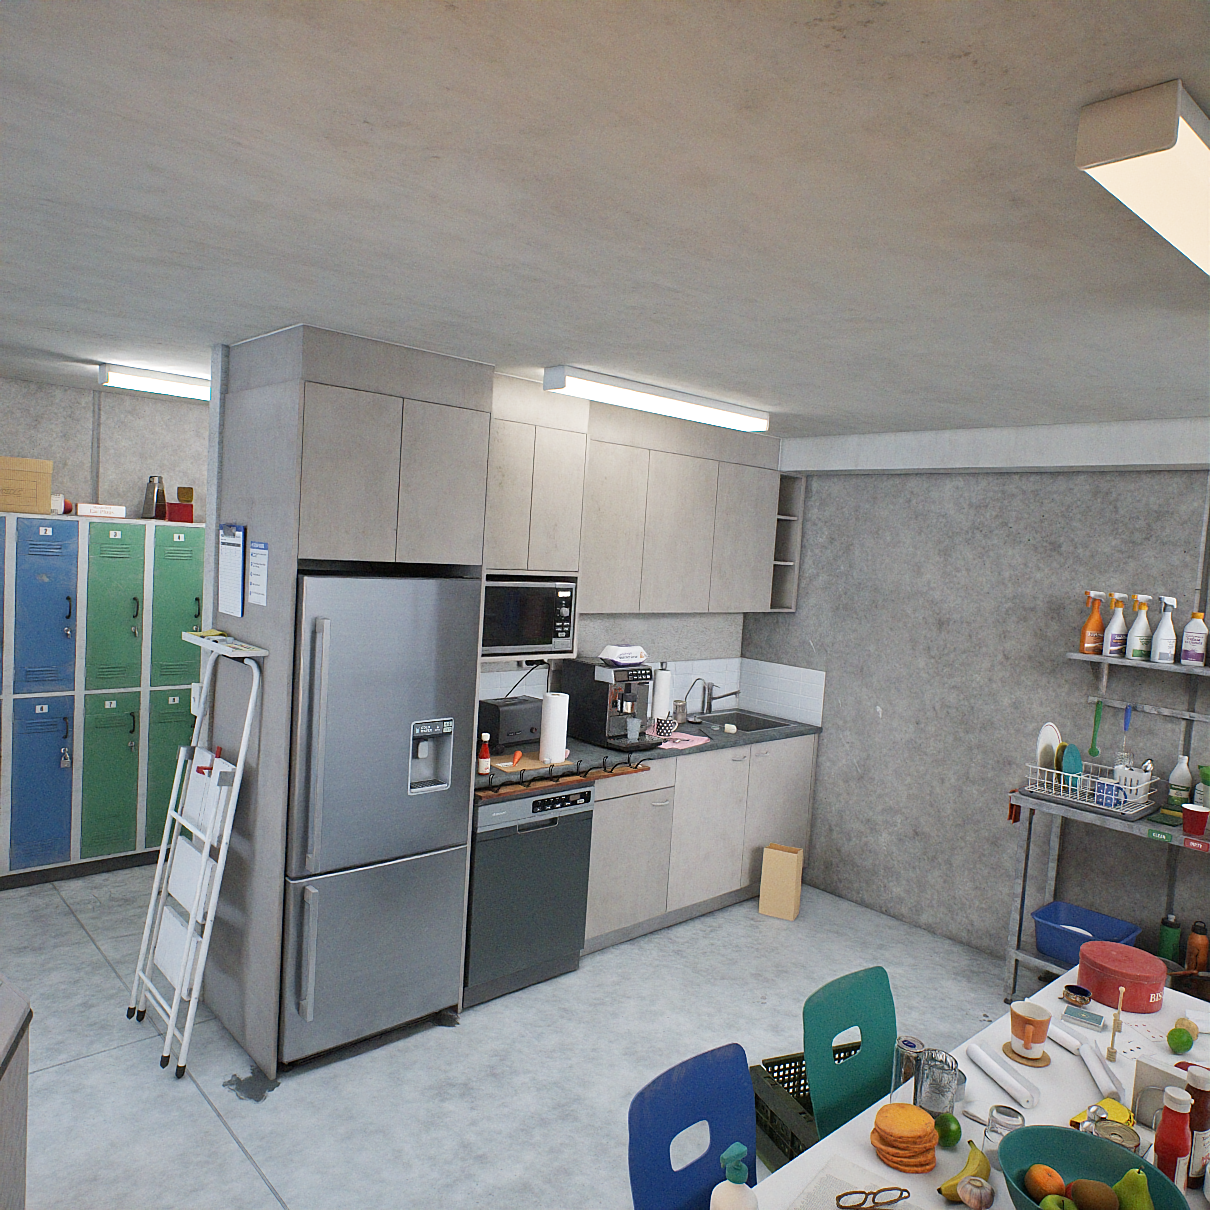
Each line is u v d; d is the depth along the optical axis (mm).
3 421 4543
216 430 3331
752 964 4087
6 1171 2057
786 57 1153
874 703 4807
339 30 1157
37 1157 2589
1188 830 3390
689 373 3288
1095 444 3781
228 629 3290
